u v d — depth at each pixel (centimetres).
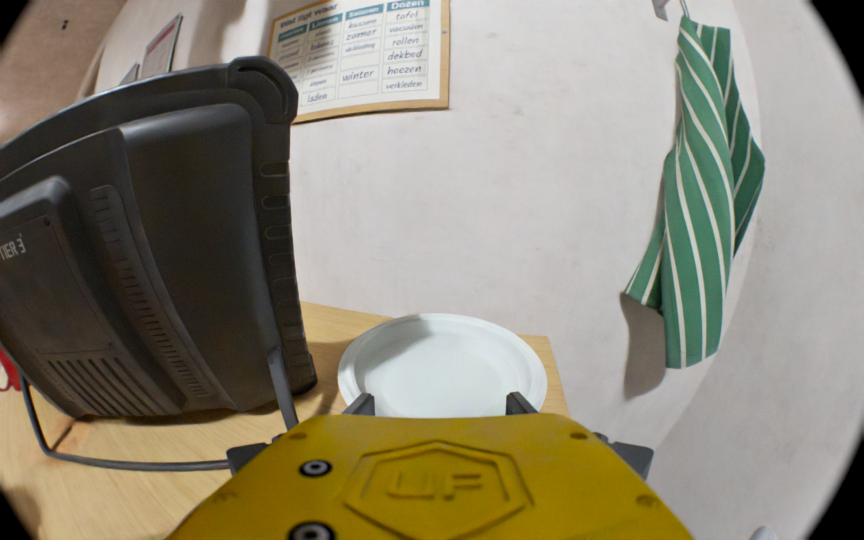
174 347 13.0
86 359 7.9
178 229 9.2
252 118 9.8
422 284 39.2
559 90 26.4
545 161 30.0
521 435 6.4
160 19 33.7
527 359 27.3
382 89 31.2
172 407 14.2
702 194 17.2
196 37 34.2
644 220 28.3
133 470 9.4
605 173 28.2
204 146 8.4
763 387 14.5
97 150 5.2
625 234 29.7
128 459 10.0
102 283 7.9
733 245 15.7
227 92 8.4
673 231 21.1
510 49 26.1
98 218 6.7
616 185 28.2
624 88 23.5
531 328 37.2
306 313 41.4
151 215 7.9
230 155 9.7
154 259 8.9
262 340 16.6
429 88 29.9
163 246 9.0
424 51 28.2
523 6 23.1
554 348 37.2
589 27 21.7
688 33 12.3
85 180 5.4
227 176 10.0
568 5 21.2
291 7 29.2
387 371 29.3
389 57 29.5
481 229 34.8
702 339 18.1
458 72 28.9
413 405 24.3
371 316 41.8
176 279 10.2
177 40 35.3
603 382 36.7
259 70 8.6
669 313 21.4
